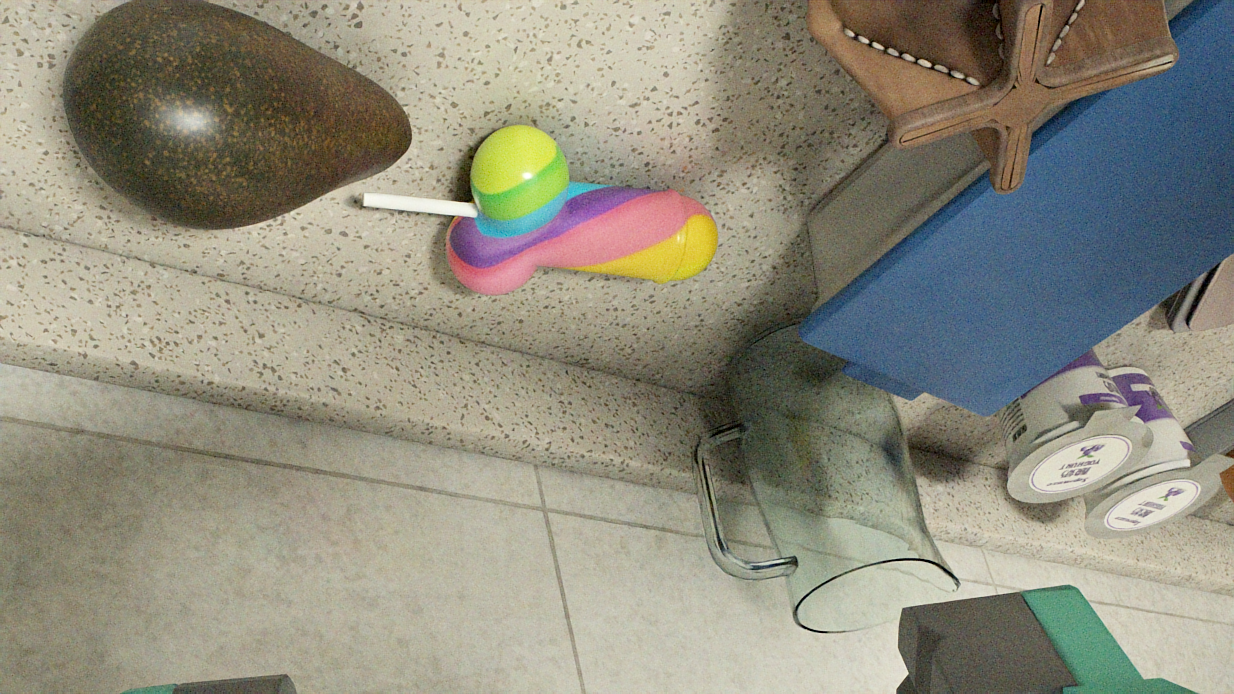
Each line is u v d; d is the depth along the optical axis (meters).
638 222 0.494
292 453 0.521
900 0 0.371
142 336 0.483
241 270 0.515
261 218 0.406
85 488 0.465
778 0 0.448
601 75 0.463
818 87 0.486
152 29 0.370
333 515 0.519
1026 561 0.780
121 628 0.449
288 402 0.514
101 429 0.479
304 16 0.420
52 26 0.406
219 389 0.499
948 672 0.106
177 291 0.501
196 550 0.478
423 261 0.530
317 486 0.521
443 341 0.567
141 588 0.460
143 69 0.366
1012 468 0.634
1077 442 0.614
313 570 0.502
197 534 0.482
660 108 0.481
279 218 0.495
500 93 0.462
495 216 0.471
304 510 0.512
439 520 0.547
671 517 0.626
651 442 0.613
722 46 0.461
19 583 0.437
